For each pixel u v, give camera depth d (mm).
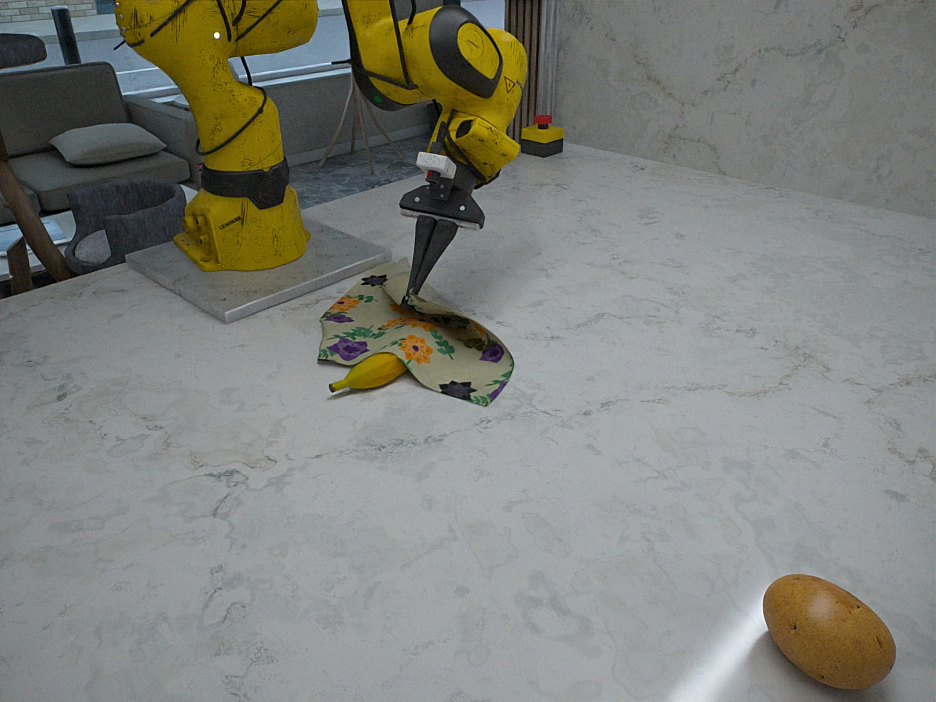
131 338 938
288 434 758
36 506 667
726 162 1506
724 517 648
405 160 4934
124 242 1903
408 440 748
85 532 638
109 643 539
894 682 506
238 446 741
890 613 557
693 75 1488
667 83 1532
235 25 934
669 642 536
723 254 1159
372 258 1115
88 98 3593
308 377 854
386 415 786
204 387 837
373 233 1250
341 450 735
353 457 725
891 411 786
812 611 492
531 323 964
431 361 859
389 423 774
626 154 1659
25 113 3428
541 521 645
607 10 1564
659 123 1576
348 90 4955
